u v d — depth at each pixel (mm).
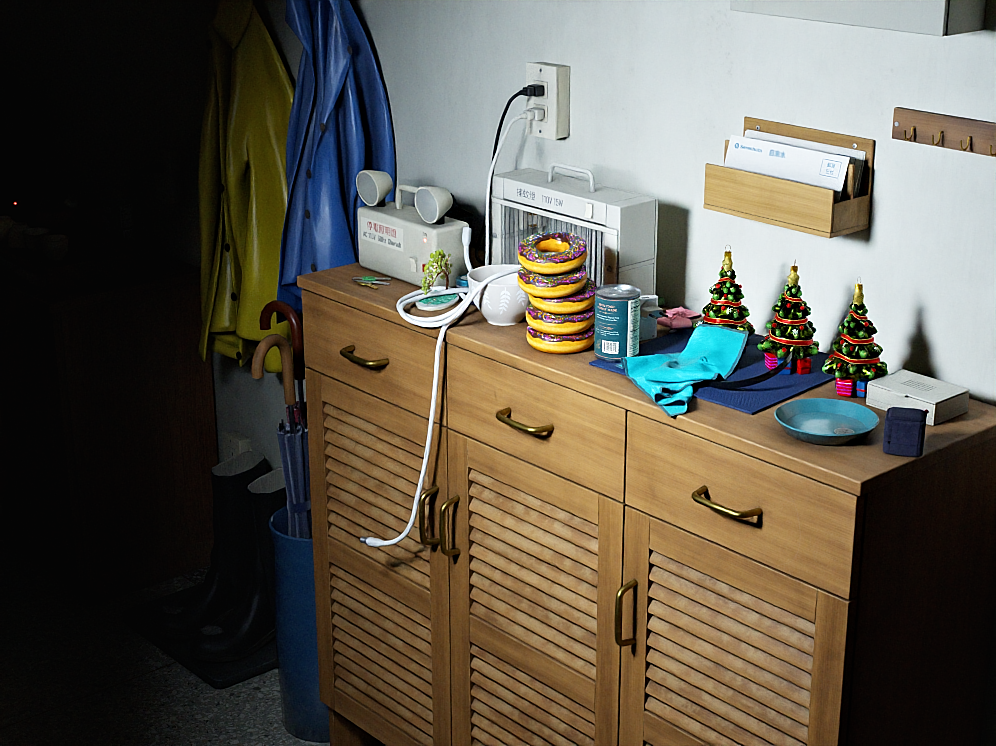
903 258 2337
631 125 2688
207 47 3622
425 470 2645
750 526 2167
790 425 2165
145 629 3716
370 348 2745
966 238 2251
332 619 3043
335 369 2840
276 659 3548
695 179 2607
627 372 2355
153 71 3825
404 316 2606
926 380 2248
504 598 2620
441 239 2736
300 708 3258
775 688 2202
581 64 2744
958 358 2305
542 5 2784
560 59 2780
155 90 3838
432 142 3094
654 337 2528
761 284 2551
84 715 3379
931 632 2221
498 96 2922
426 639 2817
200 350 3518
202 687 3484
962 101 2207
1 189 4205
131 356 3732
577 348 2450
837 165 2324
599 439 2357
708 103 2550
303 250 3194
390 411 2742
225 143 3388
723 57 2507
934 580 2192
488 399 2532
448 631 2757
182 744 3276
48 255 3638
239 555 3721
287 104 3334
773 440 2131
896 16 2143
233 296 3444
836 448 2105
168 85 3787
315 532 3013
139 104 3910
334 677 3084
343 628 3018
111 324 3677
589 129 2764
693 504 2239
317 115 3136
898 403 2212
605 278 2548
